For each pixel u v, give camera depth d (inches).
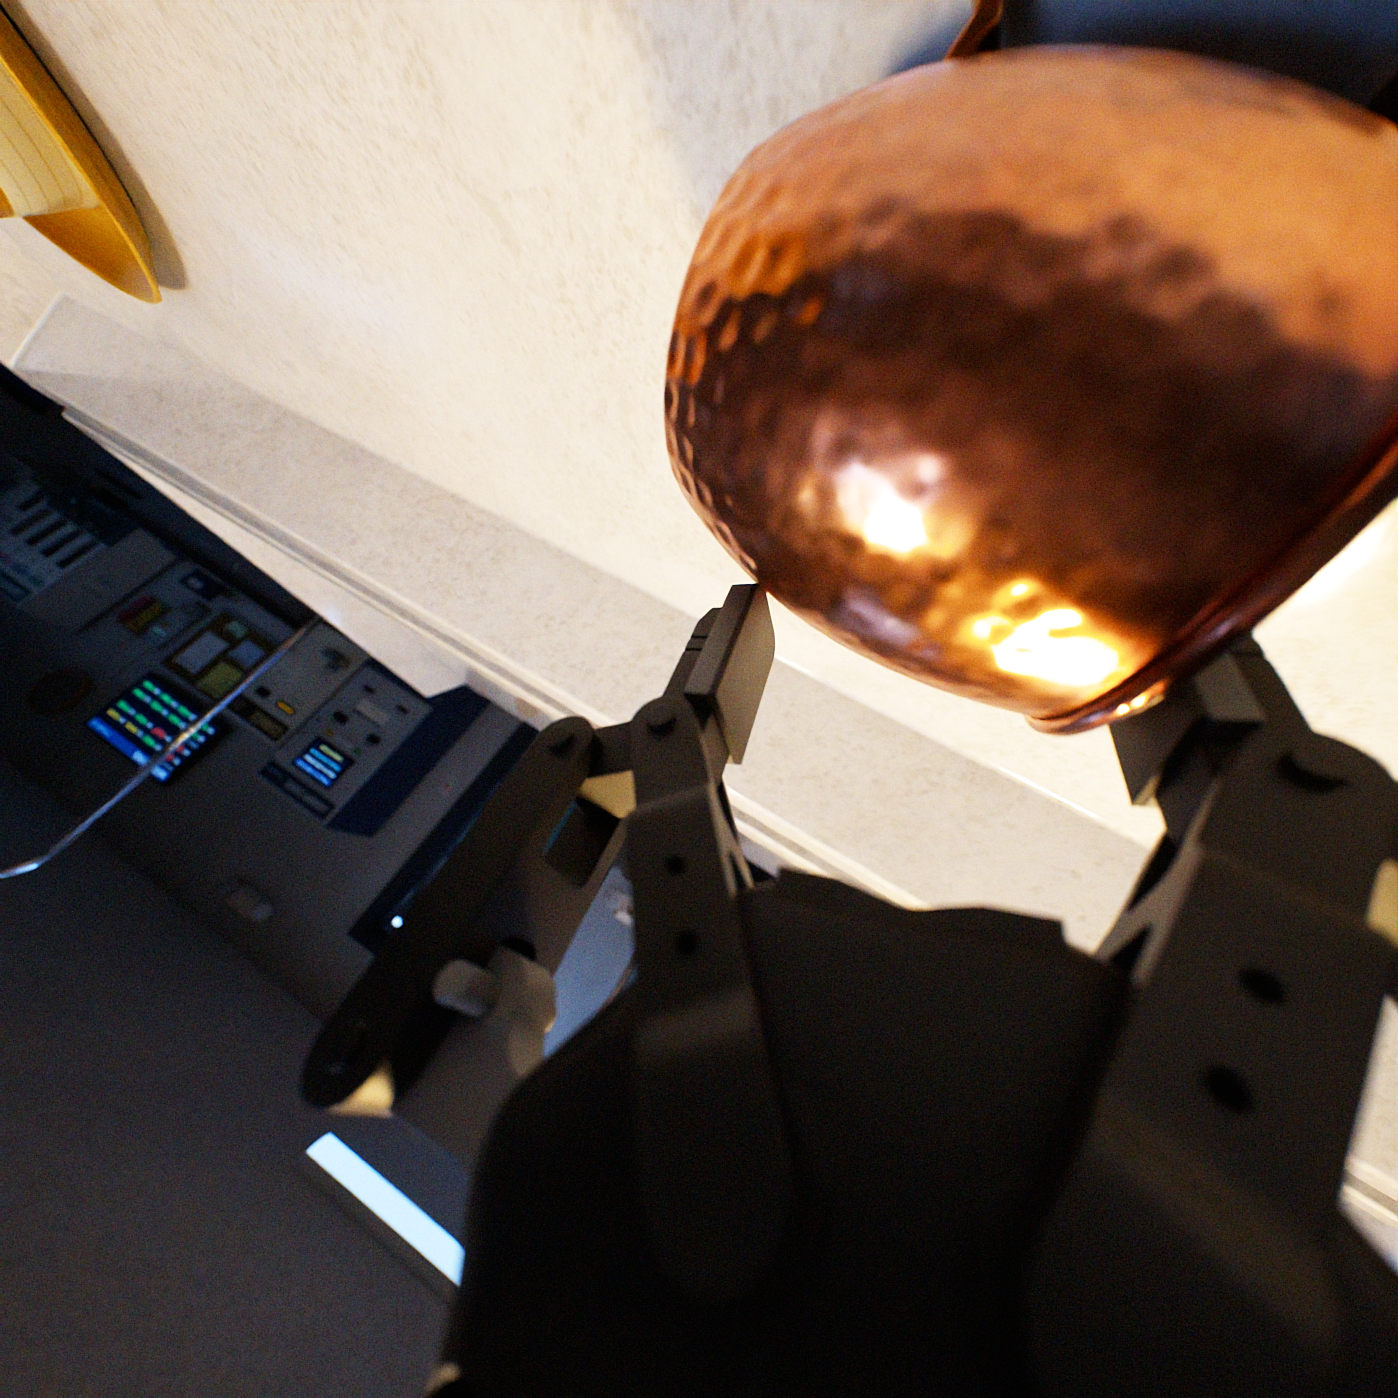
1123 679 2.67
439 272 7.50
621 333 6.66
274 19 5.73
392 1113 2.28
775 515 3.11
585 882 3.39
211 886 105.20
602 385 7.59
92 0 6.87
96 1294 44.45
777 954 2.09
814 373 2.54
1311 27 2.72
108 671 123.31
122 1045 67.39
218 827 110.04
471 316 7.89
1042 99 2.07
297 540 15.26
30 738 115.54
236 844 108.84
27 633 126.17
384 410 11.98
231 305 11.81
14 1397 37.01
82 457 150.52
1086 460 2.12
